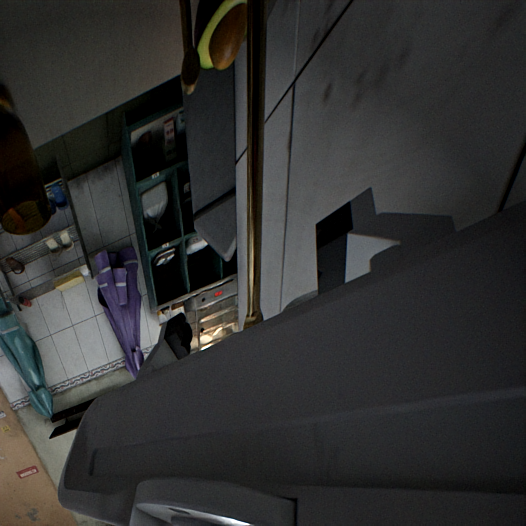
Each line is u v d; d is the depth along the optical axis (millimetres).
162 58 260
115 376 2236
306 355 55
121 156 1537
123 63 249
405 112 198
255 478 56
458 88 169
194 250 1625
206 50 233
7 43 198
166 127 1317
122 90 277
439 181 189
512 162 156
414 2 178
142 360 2087
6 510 2917
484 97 160
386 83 204
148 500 61
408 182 207
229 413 66
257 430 60
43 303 1892
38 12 188
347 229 68
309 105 271
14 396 2236
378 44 203
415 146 197
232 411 65
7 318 1739
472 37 158
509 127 154
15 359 1962
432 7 171
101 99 277
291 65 280
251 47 111
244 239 449
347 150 246
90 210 1650
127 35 227
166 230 1733
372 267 58
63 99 260
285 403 55
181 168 1385
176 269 1790
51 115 272
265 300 435
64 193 1595
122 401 115
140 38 234
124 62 249
